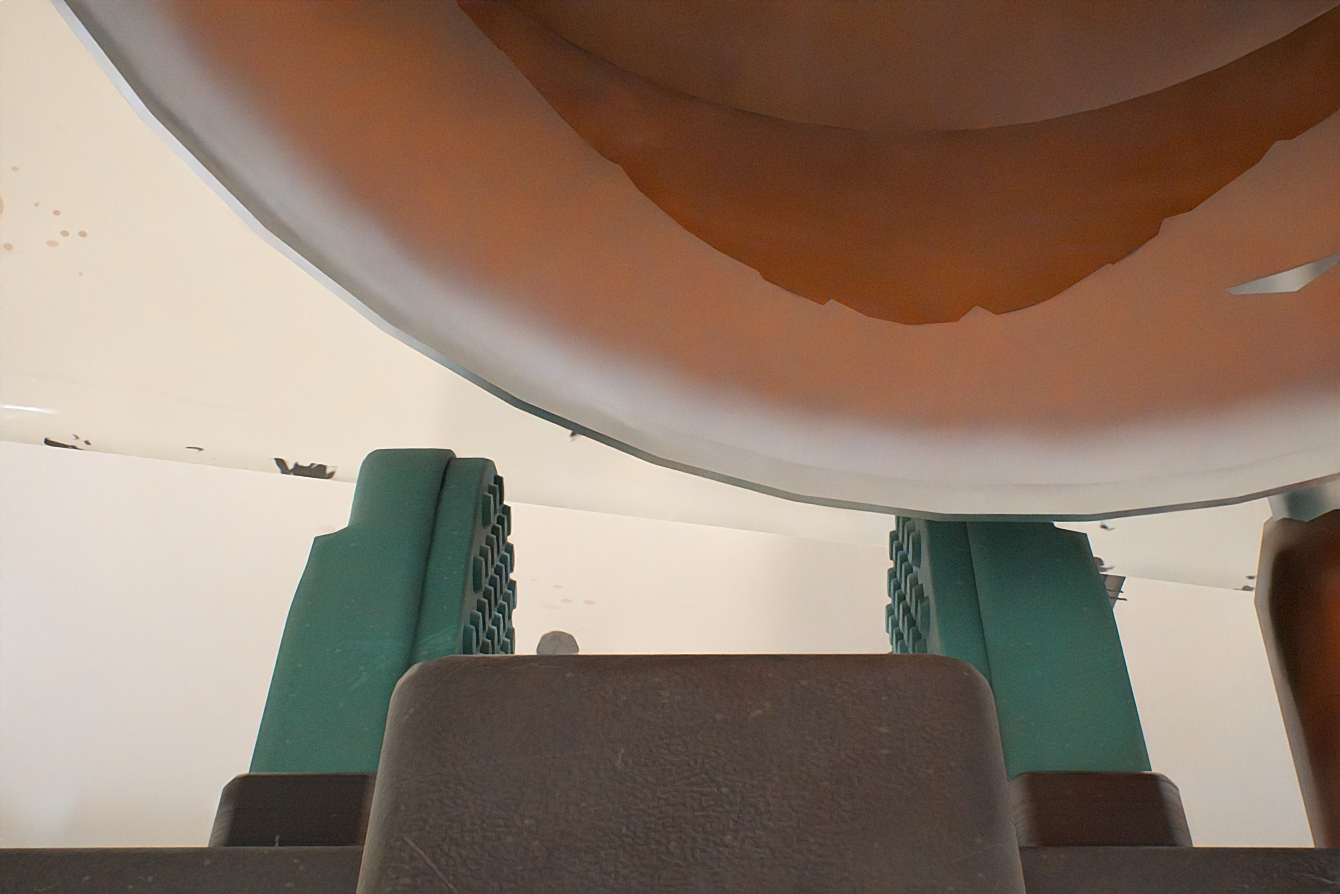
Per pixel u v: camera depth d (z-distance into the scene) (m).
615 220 0.174
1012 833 0.105
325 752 0.150
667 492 0.321
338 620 0.162
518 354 0.152
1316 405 0.157
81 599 0.406
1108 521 0.324
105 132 0.293
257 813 0.144
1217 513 0.323
